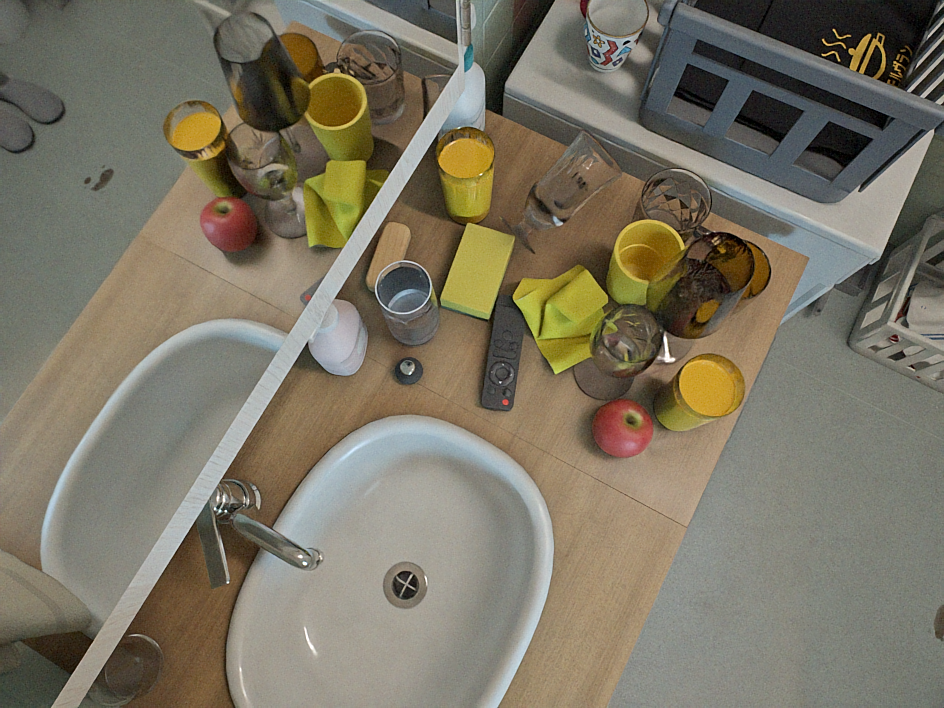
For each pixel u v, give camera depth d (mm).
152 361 349
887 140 735
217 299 379
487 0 946
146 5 240
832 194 854
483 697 743
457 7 495
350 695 863
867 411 1720
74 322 283
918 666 1568
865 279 1773
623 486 806
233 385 449
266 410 841
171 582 791
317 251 469
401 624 895
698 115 914
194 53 273
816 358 1759
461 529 922
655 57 797
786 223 902
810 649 1583
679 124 873
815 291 1010
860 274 1810
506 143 928
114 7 229
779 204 883
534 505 793
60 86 224
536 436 824
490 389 822
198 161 307
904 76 878
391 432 821
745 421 1722
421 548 919
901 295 1567
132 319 318
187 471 448
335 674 873
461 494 926
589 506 801
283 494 814
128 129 260
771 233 938
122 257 291
